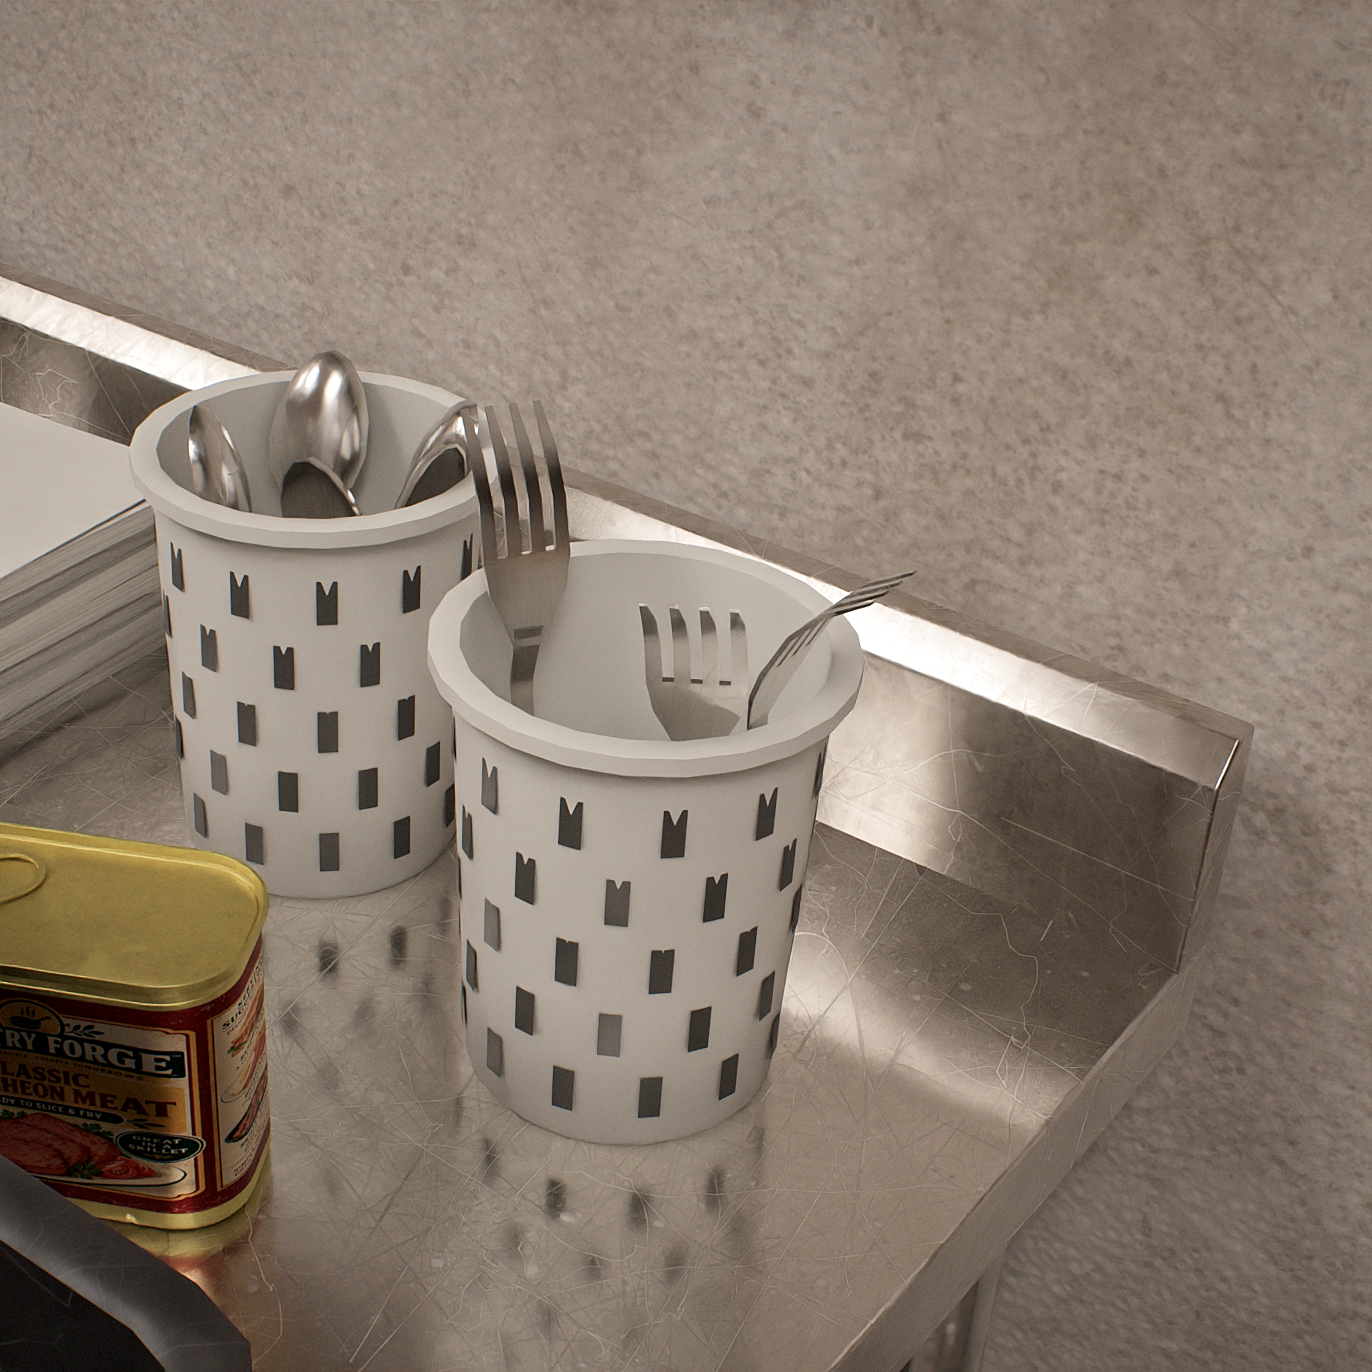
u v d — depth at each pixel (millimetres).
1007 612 762
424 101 814
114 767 777
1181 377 693
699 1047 622
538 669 653
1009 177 698
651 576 651
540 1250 602
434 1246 600
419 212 835
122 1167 583
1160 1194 822
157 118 892
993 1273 780
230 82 863
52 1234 454
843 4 706
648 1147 639
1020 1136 654
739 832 588
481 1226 608
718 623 653
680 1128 638
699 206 766
